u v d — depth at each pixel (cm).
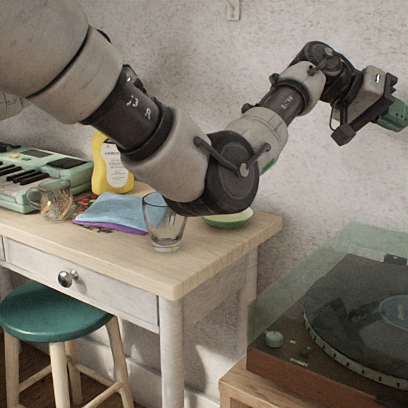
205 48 111.7
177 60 116.7
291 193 110.0
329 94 86.0
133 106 53.4
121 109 52.7
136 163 57.3
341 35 94.6
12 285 174.1
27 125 153.9
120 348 136.0
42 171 123.3
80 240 99.8
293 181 108.9
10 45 43.4
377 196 99.5
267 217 109.9
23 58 44.3
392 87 83.8
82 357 169.6
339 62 83.4
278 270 117.6
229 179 61.1
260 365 72.1
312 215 108.7
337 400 66.4
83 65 47.6
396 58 90.4
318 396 67.9
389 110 86.1
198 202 61.9
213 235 101.7
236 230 103.9
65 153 147.8
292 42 100.3
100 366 165.3
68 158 128.2
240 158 62.8
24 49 43.9
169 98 121.1
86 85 48.4
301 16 97.8
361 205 101.9
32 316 123.4
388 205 98.8
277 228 109.1
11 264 117.7
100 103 49.9
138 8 118.7
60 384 122.0
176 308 91.3
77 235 101.9
